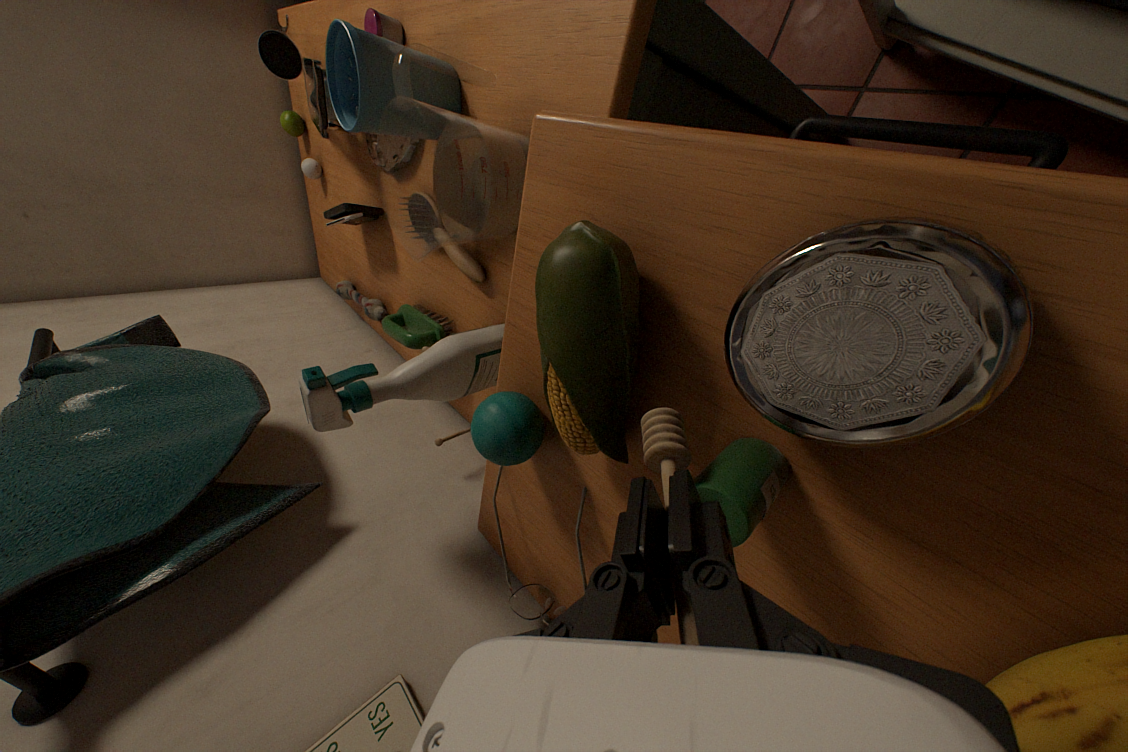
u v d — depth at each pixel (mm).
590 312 185
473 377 455
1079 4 450
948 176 122
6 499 330
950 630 156
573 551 344
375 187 683
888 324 118
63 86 678
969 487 139
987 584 143
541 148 240
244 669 345
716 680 62
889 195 133
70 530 324
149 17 701
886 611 171
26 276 762
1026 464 127
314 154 864
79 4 647
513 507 405
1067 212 108
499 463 296
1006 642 144
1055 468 123
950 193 123
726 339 156
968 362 108
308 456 562
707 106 444
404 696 337
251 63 818
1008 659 145
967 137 183
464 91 440
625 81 308
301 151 925
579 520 297
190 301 892
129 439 408
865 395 127
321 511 490
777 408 149
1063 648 125
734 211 170
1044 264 113
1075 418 117
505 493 410
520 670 80
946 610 155
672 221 192
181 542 366
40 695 300
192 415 451
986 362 105
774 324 141
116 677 326
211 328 810
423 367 412
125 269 852
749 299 144
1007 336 100
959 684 64
